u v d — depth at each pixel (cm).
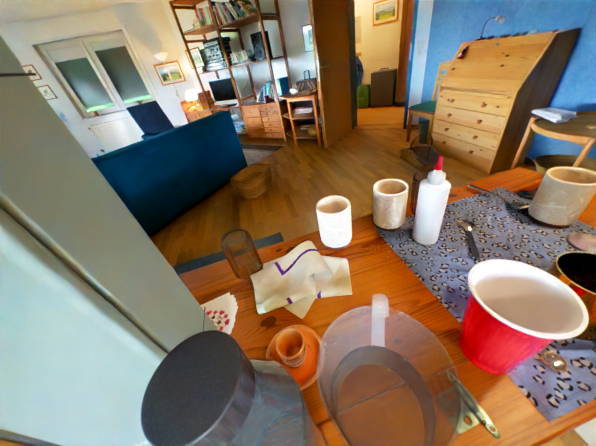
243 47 394.7
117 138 518.9
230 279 50.5
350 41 328.2
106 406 19.8
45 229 12.8
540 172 169.2
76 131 503.0
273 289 44.7
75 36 428.0
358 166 275.9
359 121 430.5
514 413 26.4
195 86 516.8
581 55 166.0
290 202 234.6
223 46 361.1
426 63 296.9
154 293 20.9
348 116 371.7
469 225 50.4
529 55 171.1
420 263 45.4
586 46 162.5
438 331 34.8
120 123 506.3
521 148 179.8
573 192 41.7
